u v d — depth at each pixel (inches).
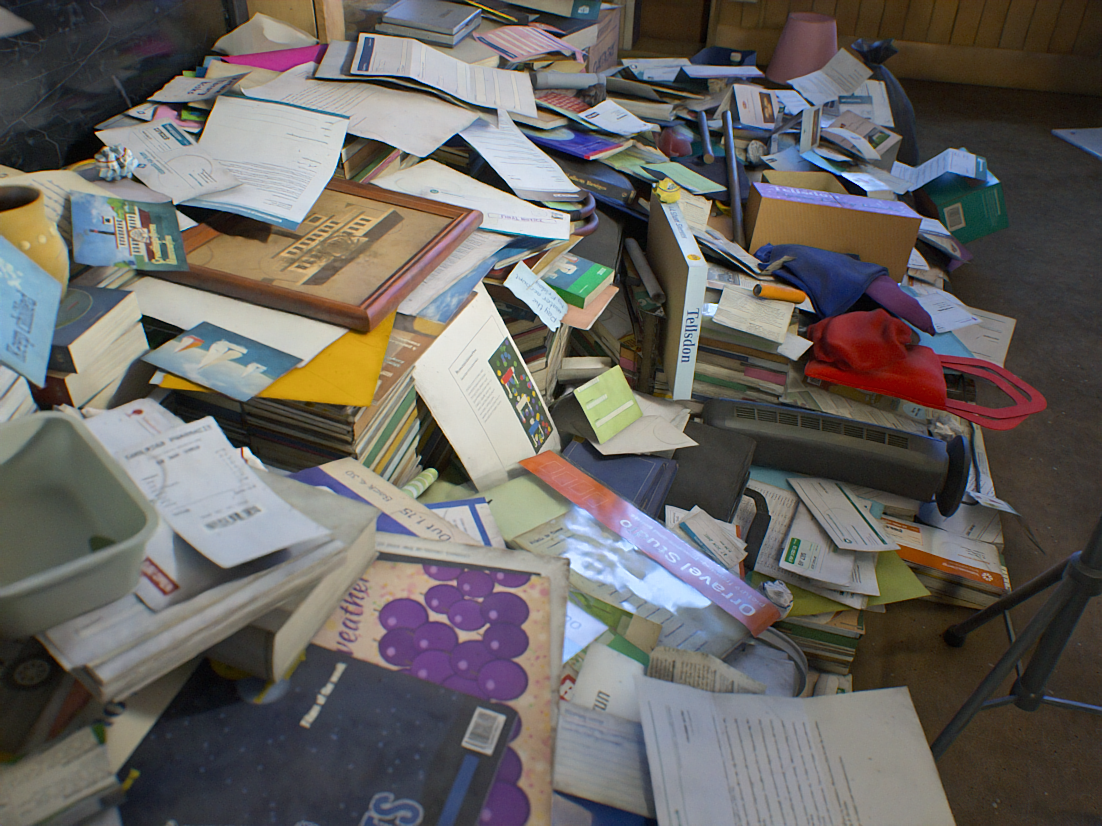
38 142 46.07
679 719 30.06
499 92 59.89
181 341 37.32
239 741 25.18
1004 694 53.55
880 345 59.25
